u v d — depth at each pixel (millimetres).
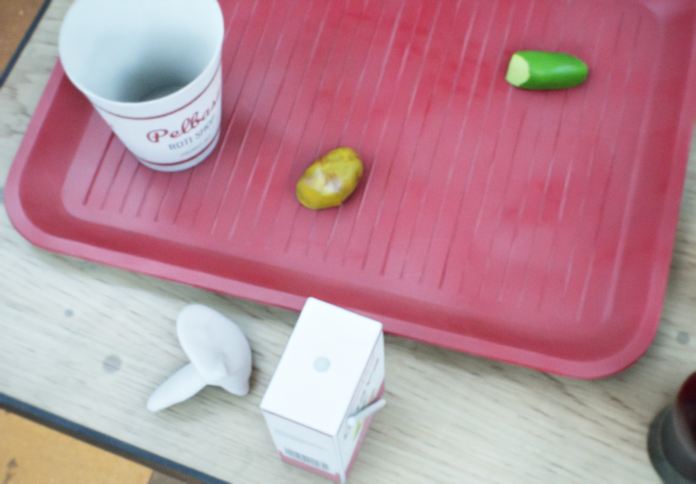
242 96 782
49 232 729
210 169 761
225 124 774
